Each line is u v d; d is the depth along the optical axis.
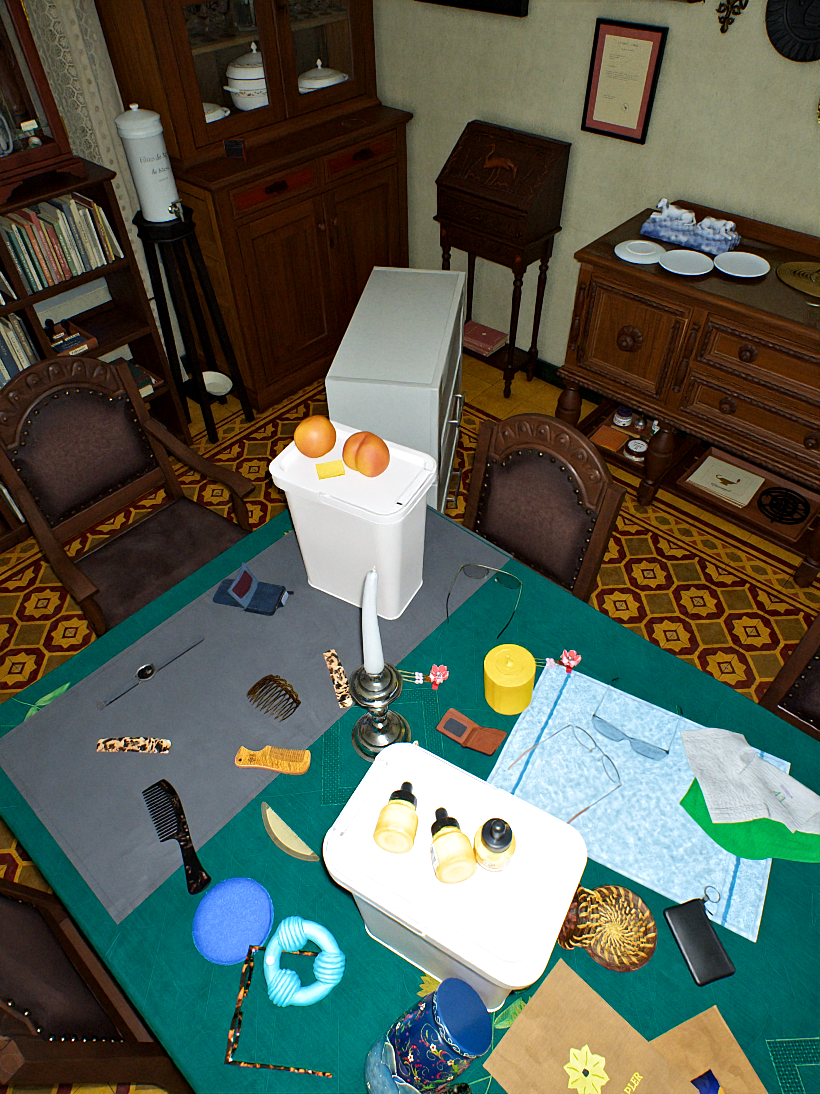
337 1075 0.967
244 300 2.893
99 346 2.575
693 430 2.408
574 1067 0.966
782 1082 0.953
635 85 2.386
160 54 2.347
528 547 1.778
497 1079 0.960
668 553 2.621
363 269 3.327
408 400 2.107
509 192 2.683
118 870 1.157
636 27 2.278
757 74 2.143
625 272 2.245
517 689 1.273
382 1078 0.896
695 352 2.265
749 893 1.113
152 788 1.253
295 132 2.863
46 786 1.259
